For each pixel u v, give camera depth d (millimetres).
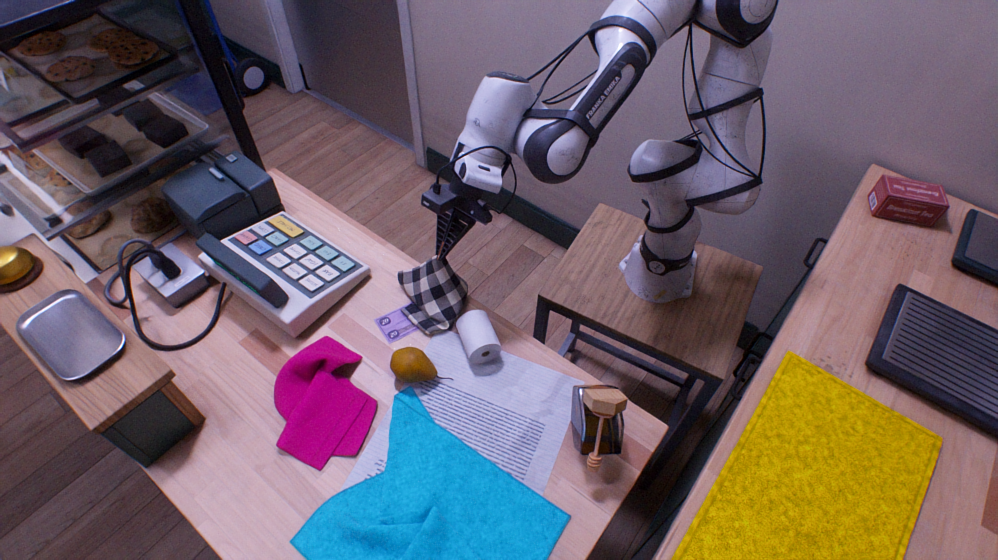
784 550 827
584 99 859
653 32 885
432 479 874
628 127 1854
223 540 817
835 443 937
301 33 2844
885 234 1263
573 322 1961
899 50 1250
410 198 2621
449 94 2319
